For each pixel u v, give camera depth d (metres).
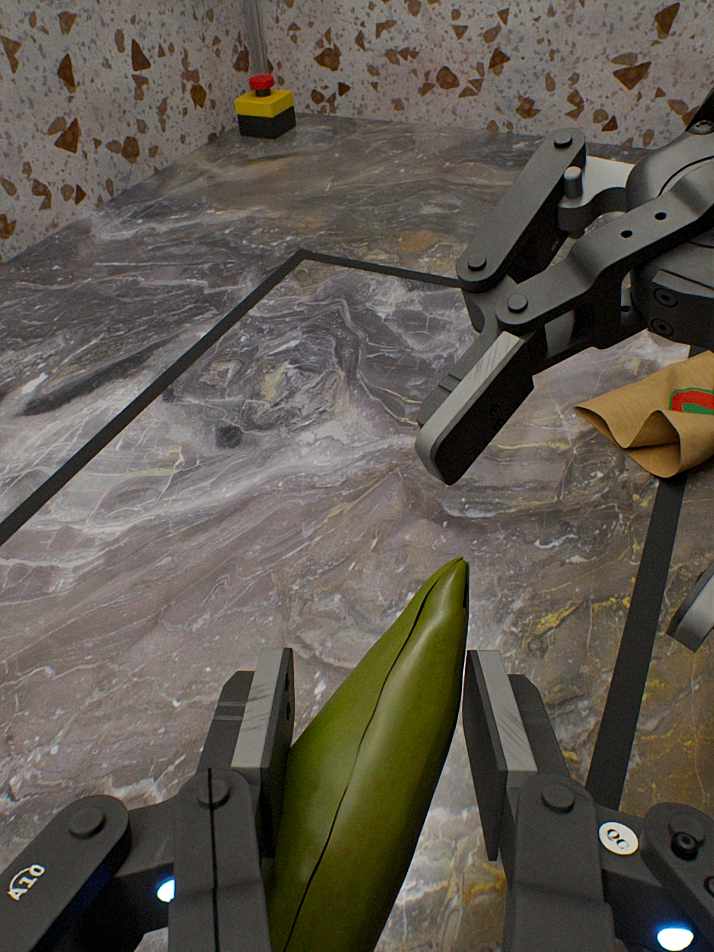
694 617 0.120
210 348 0.603
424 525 0.439
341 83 1.031
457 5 0.885
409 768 0.127
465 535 0.431
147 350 0.607
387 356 0.578
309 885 0.118
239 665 0.373
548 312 0.159
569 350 0.175
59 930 0.083
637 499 0.444
